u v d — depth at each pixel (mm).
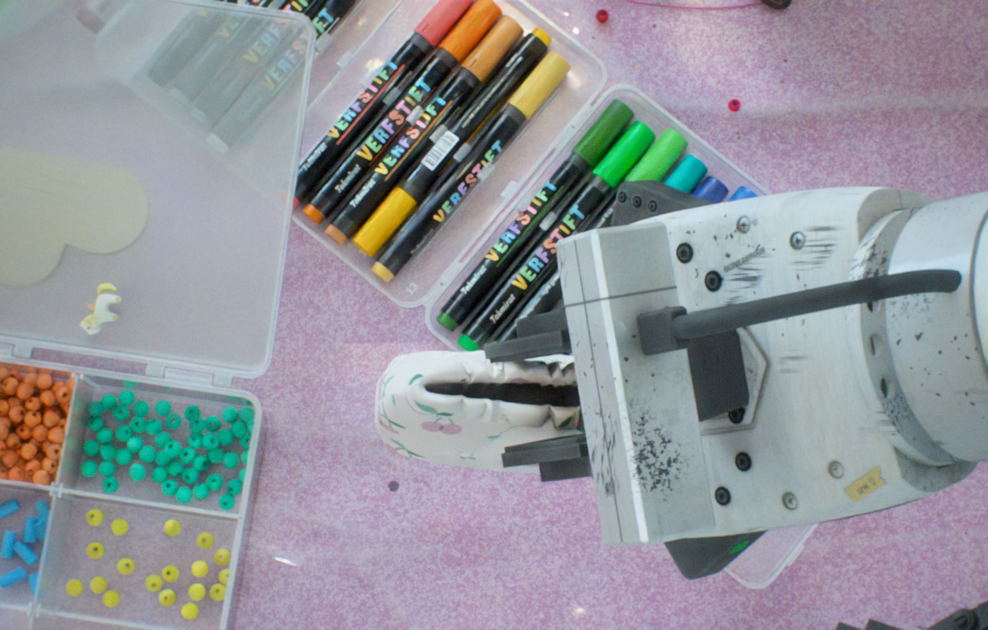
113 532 976
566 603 978
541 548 983
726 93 1021
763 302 544
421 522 985
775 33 1027
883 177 1014
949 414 561
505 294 990
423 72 1010
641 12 1029
